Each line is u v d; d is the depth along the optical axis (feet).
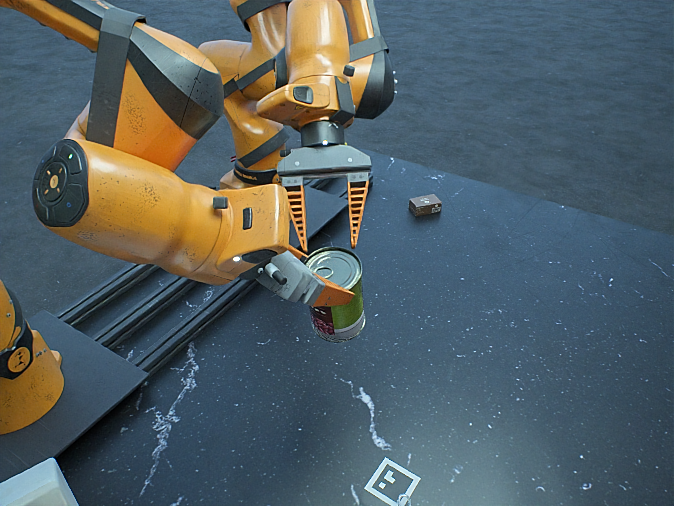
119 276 3.669
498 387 3.020
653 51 15.339
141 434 2.803
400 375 3.093
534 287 3.683
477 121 11.703
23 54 15.650
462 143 10.875
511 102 12.515
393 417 2.870
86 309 3.449
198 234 1.545
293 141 11.017
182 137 1.604
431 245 4.071
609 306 3.528
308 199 4.378
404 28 17.400
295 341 3.309
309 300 1.855
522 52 15.376
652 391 2.988
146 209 1.400
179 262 1.570
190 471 2.636
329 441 2.760
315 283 1.847
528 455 2.688
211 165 10.241
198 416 2.887
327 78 2.278
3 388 2.576
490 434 2.784
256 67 3.368
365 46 2.642
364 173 2.313
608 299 3.582
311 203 4.330
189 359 3.203
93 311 3.503
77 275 7.694
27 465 2.539
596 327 3.380
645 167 10.025
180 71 1.495
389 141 10.976
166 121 1.541
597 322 3.414
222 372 3.123
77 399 2.836
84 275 7.693
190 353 3.240
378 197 4.619
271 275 1.792
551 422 2.837
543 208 4.459
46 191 1.358
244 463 2.667
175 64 1.491
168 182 1.473
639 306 3.526
